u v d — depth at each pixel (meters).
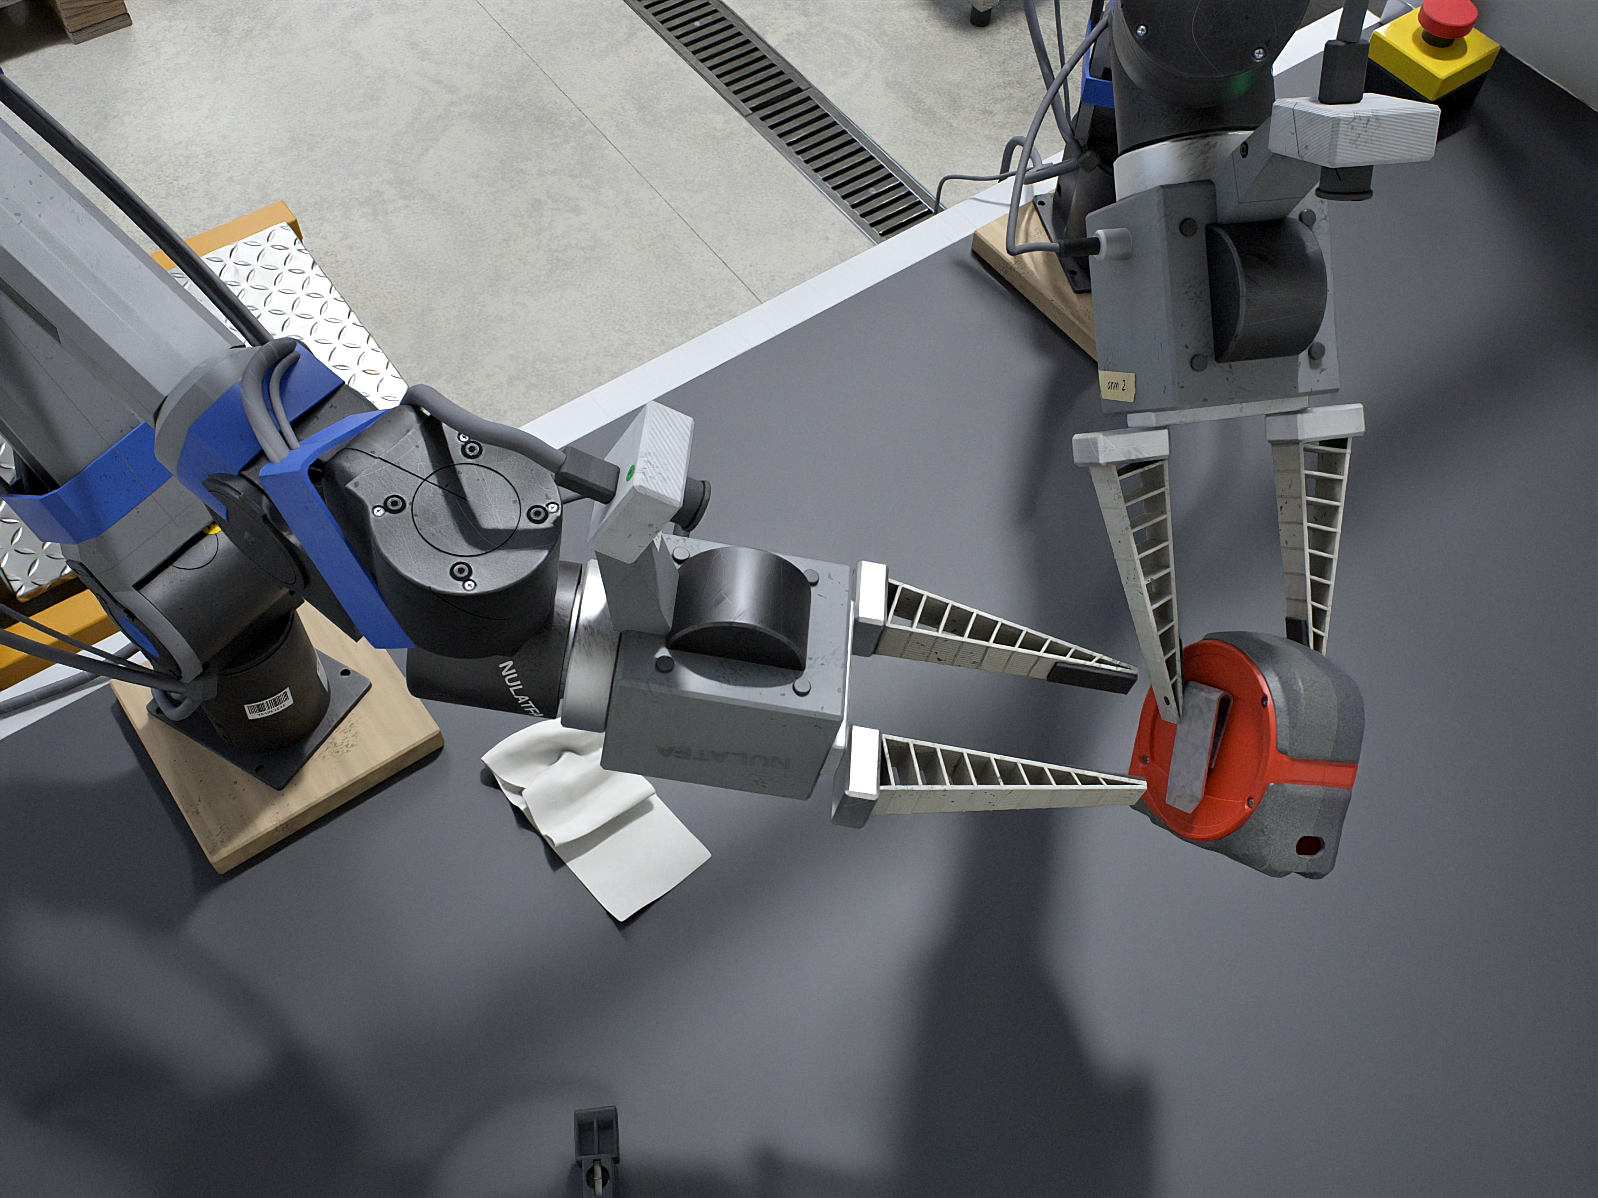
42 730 0.840
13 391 0.648
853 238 2.240
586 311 2.144
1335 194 0.463
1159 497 0.553
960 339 1.022
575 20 2.503
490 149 2.324
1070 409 0.990
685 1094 0.741
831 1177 0.722
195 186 2.260
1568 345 1.035
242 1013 0.756
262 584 0.720
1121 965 0.783
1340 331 1.036
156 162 2.286
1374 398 1.003
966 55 2.483
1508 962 0.790
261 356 0.511
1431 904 0.807
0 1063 0.740
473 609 0.456
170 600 0.693
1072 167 0.969
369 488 0.456
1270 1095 0.749
